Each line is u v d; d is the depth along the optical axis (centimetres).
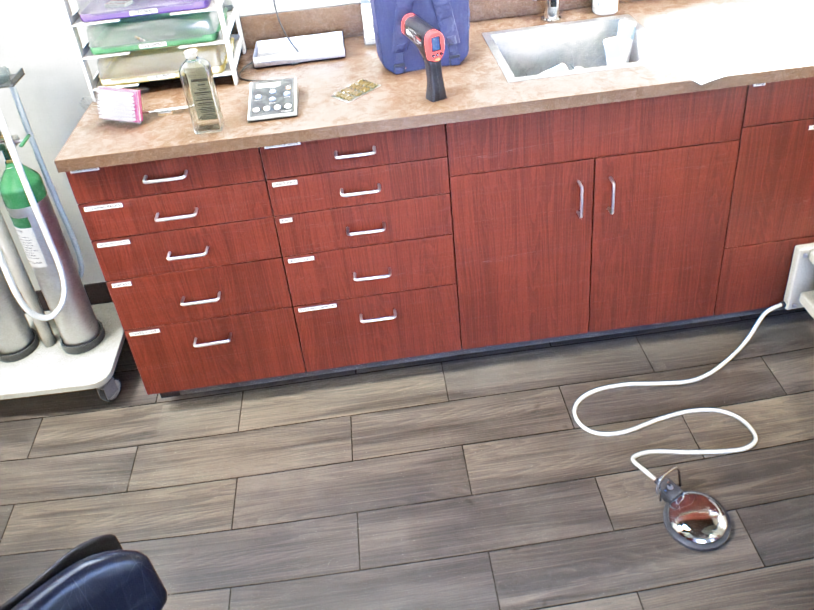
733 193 197.3
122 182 177.9
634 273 207.5
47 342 228.3
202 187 180.7
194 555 178.0
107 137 178.2
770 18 205.4
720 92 182.0
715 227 202.4
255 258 192.5
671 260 206.5
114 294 193.5
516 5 224.3
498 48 205.1
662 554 167.4
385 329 208.7
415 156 182.3
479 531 177.2
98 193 178.7
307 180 182.6
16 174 198.8
